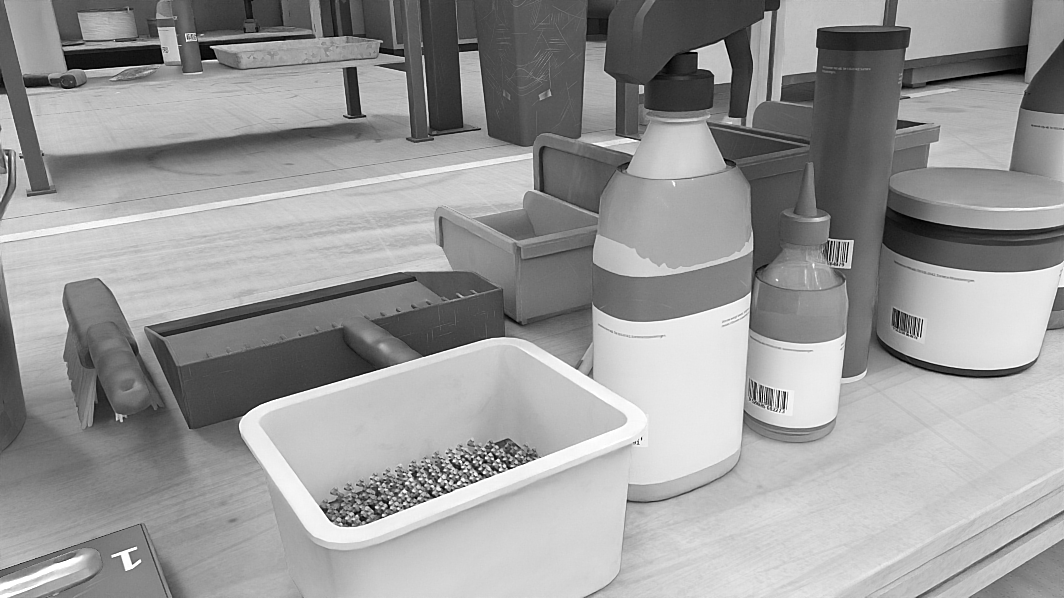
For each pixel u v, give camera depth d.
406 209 1.836
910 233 0.595
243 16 5.012
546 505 0.367
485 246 0.741
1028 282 0.572
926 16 3.060
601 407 0.408
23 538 0.467
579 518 0.382
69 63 4.628
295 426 0.416
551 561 0.381
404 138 2.619
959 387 0.593
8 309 0.567
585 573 0.397
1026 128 0.639
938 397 0.581
